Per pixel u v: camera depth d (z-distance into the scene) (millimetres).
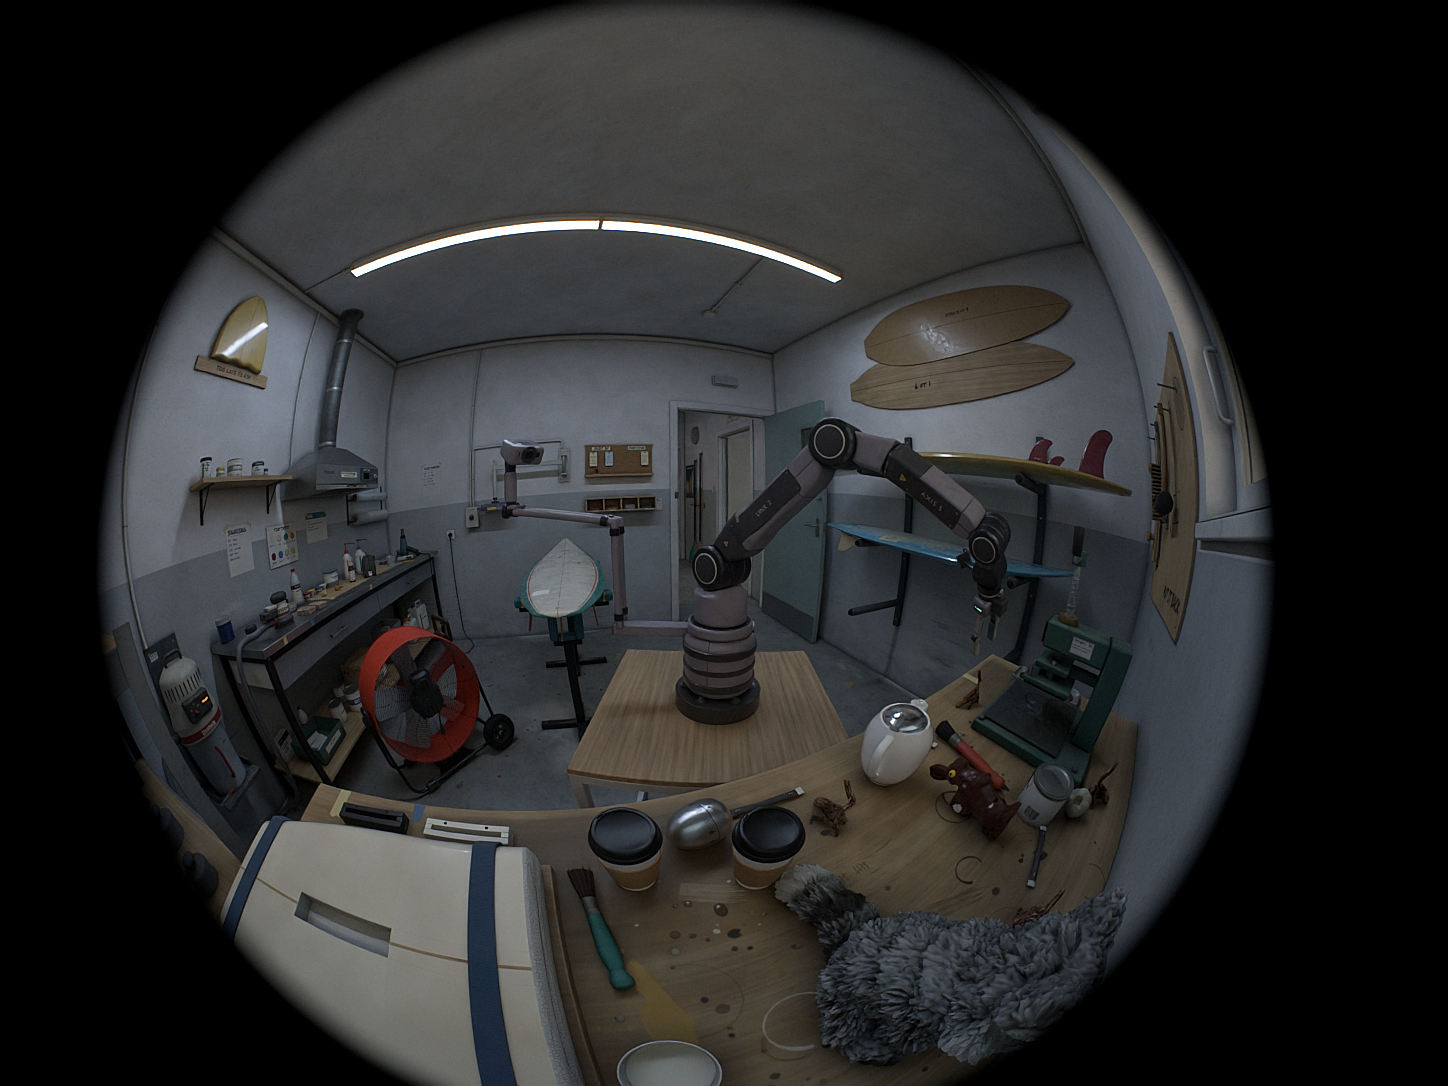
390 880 114
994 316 886
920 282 1243
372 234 439
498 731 1514
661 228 1118
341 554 1626
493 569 2867
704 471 5458
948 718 470
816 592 2822
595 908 200
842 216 876
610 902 220
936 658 1783
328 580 1269
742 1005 95
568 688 2233
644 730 714
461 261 1057
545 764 1472
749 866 217
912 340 1542
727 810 316
